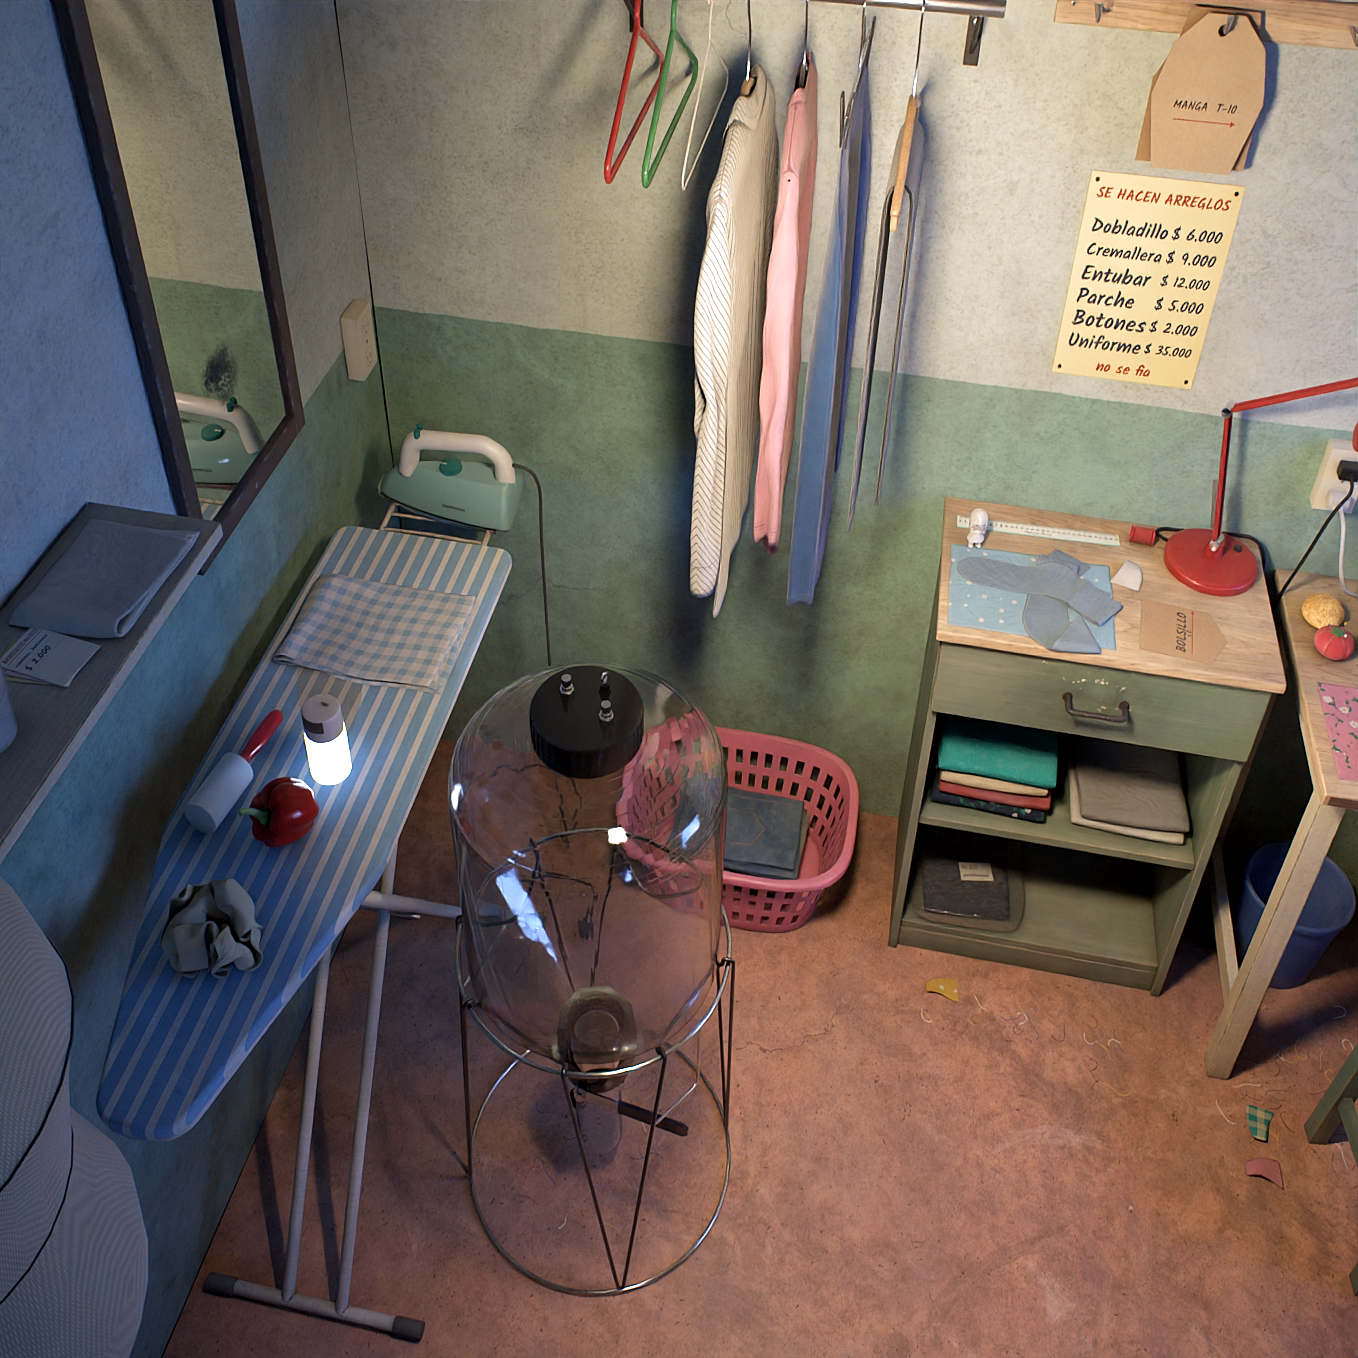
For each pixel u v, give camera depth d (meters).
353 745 2.056
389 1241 2.427
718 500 2.153
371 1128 2.581
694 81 2.165
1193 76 2.054
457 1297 2.360
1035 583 2.433
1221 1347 2.326
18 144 1.542
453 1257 2.409
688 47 2.067
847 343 2.368
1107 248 2.283
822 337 1.954
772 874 2.862
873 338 2.087
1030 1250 2.439
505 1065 2.681
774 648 2.935
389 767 2.025
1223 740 2.378
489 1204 2.479
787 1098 2.643
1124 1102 2.651
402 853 3.052
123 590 1.623
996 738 2.655
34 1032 1.172
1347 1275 2.419
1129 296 2.324
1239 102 2.062
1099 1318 2.357
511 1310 2.347
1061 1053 2.725
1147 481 2.525
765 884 2.747
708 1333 2.325
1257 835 2.972
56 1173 1.254
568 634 3.028
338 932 1.839
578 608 2.978
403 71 2.351
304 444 2.400
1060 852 2.996
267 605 2.331
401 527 2.977
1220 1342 2.332
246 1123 2.511
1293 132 2.123
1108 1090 2.668
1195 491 2.517
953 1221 2.475
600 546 2.866
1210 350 2.354
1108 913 2.881
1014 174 2.248
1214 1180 2.540
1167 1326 2.349
